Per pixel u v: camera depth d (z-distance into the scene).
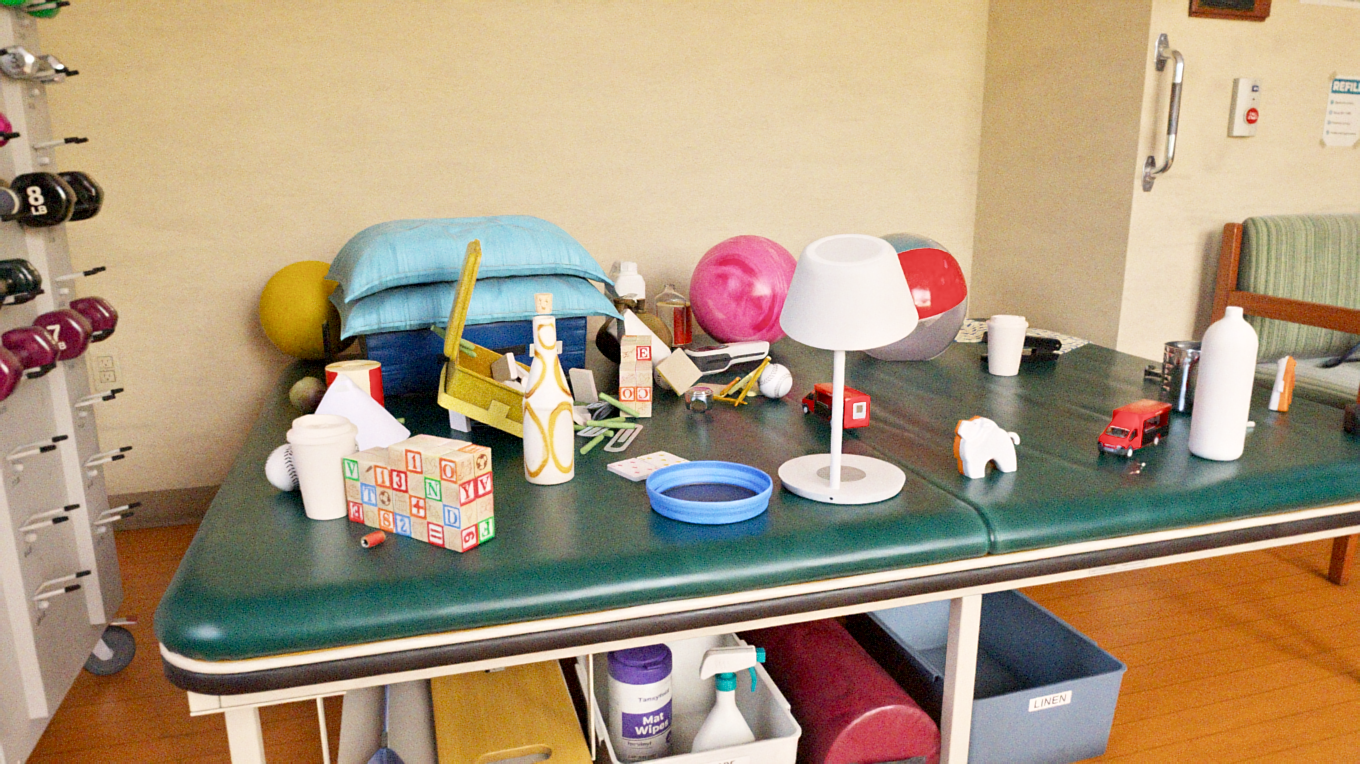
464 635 1.085
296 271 2.203
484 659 1.097
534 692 1.434
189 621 1.016
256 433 1.695
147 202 2.396
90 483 1.639
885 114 2.934
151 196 2.395
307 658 1.037
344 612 1.044
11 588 1.321
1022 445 1.610
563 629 1.120
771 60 2.788
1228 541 1.408
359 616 1.045
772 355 2.347
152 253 2.426
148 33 2.310
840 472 1.406
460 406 1.556
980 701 1.434
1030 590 2.182
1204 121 2.440
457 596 1.081
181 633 1.011
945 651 1.906
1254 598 2.131
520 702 1.407
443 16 2.500
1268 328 2.415
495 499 1.349
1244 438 1.637
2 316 1.383
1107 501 1.351
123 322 2.443
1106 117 2.500
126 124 2.342
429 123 2.552
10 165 1.448
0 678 1.285
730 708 1.389
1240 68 2.436
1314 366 2.394
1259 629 1.988
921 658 1.559
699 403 1.888
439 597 1.076
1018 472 1.461
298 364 2.256
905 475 1.444
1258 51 2.440
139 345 2.467
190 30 2.335
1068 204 2.670
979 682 1.791
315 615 1.035
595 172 2.714
